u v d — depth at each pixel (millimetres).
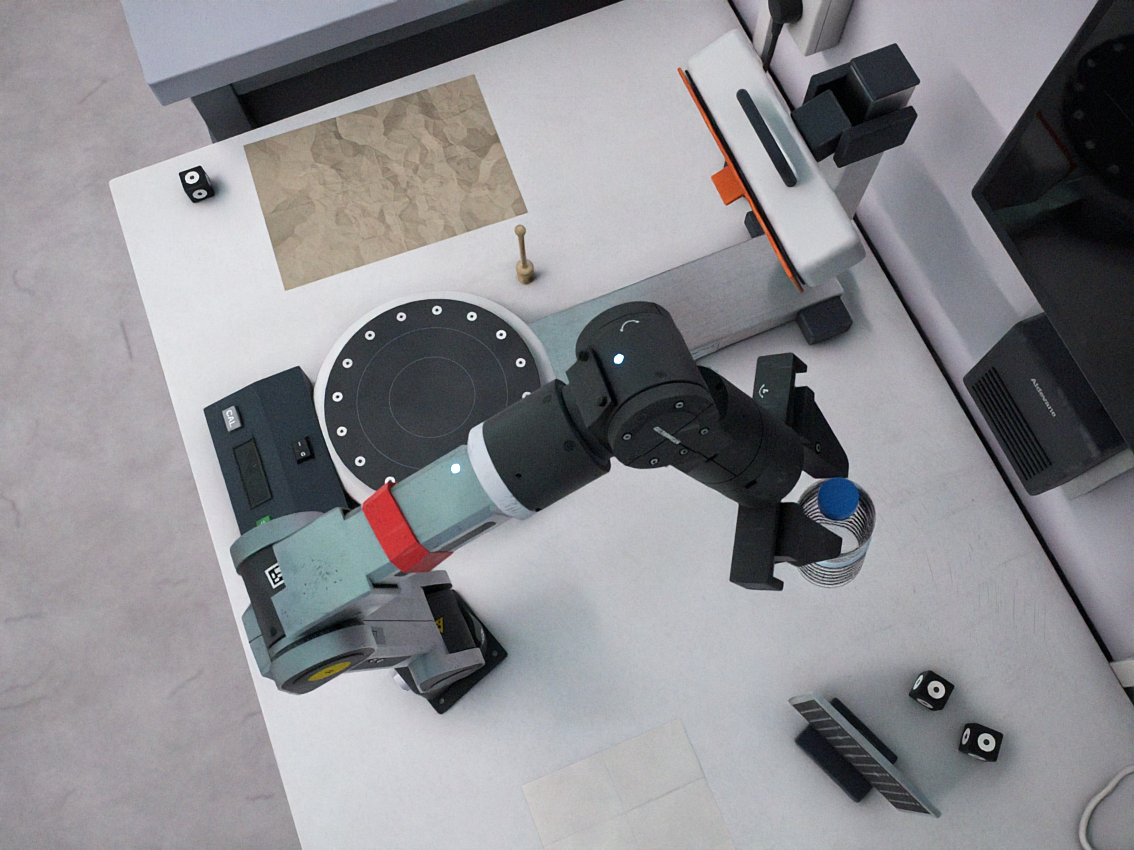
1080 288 652
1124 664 930
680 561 998
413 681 882
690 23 1213
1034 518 1010
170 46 1100
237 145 1174
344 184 1152
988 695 947
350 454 986
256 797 1645
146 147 2067
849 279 1094
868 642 966
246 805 1641
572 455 493
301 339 1089
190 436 1056
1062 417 792
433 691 918
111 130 2083
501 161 1156
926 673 931
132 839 1629
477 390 1004
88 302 1953
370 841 921
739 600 983
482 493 515
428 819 925
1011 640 963
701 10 1218
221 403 1030
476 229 1128
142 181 1161
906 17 894
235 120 1212
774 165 764
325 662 553
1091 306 649
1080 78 581
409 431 992
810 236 774
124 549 1788
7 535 1803
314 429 1006
